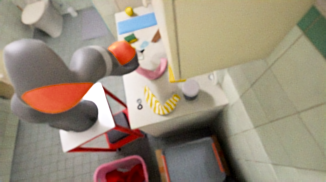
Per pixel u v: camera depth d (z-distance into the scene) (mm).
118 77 2177
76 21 2775
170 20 261
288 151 502
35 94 379
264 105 563
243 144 869
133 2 1331
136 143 1785
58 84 404
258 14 295
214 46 357
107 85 2150
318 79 337
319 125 365
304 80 371
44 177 1774
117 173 1573
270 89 505
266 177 704
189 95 878
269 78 495
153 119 955
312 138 395
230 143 1111
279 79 452
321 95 340
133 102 1018
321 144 373
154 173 1637
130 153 1750
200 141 1129
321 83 333
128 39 1200
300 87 388
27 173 1818
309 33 329
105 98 1109
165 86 1033
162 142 1751
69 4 2765
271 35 370
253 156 780
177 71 429
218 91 969
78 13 2856
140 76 1090
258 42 385
